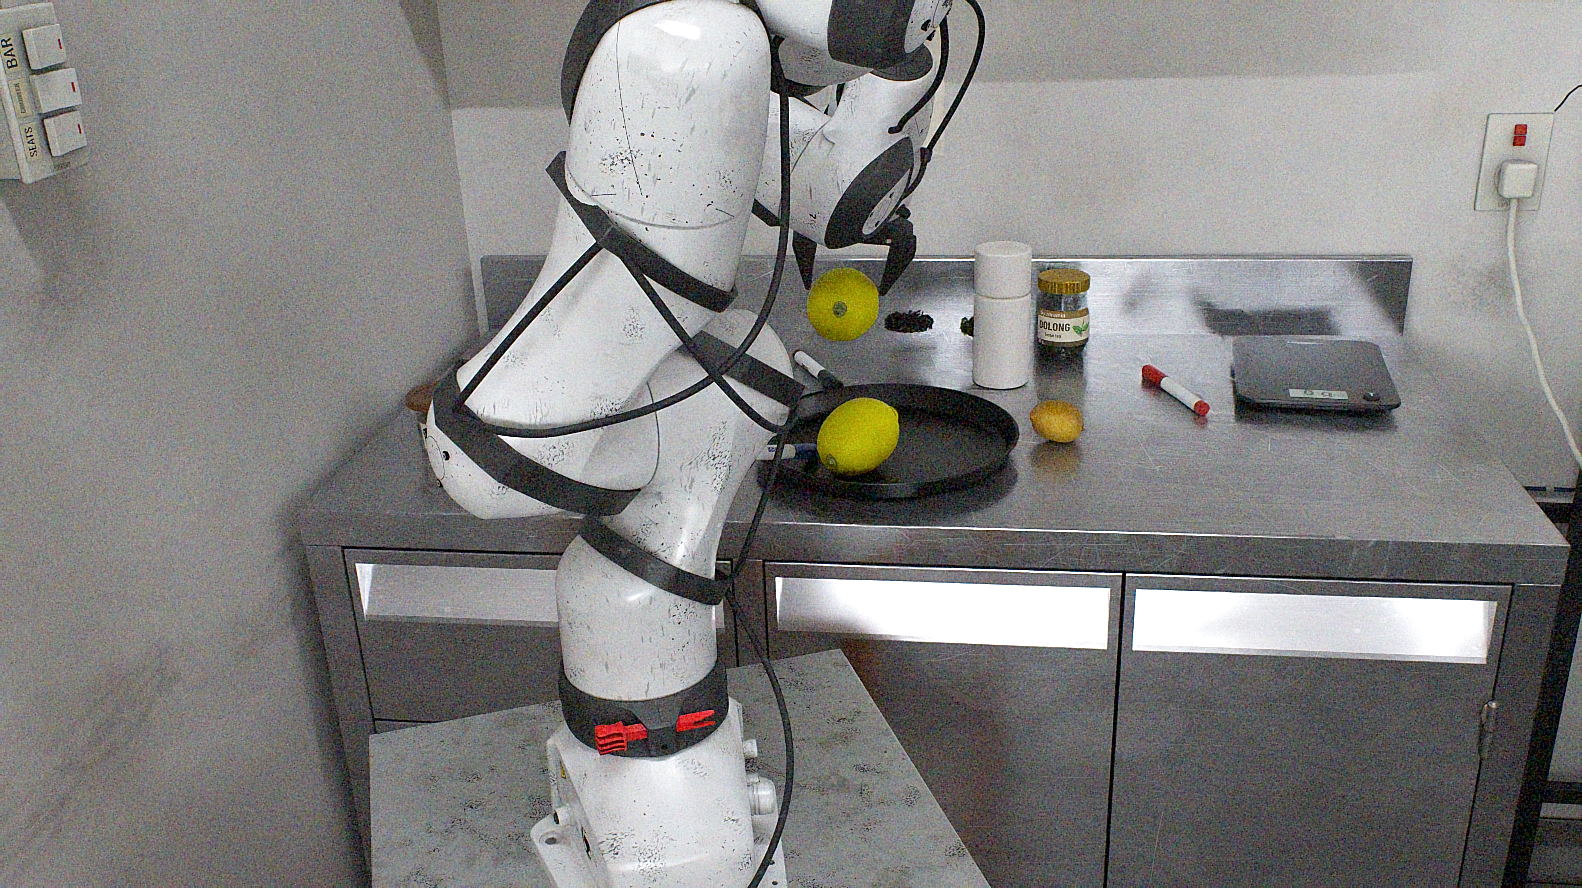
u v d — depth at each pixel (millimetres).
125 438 1185
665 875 932
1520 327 1786
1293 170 1750
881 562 1348
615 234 761
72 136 1050
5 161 1013
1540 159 1695
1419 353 1817
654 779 956
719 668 1001
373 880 1015
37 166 1020
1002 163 1797
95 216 1140
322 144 1520
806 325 1878
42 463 1082
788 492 1409
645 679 957
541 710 1210
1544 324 1780
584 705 972
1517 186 1682
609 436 864
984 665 1377
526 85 1845
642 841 936
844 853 1022
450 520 1398
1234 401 1588
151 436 1222
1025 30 1730
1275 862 1419
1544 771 1946
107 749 1169
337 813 1586
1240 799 1396
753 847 959
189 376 1278
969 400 1571
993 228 1832
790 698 1212
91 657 1146
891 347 1807
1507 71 1671
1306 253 1788
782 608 1395
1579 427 1825
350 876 1622
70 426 1114
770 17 759
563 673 1000
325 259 1532
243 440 1372
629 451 886
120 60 1168
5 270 1038
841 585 1385
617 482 900
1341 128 1723
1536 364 1660
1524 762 1335
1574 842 2059
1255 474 1405
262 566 1412
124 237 1179
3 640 1043
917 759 1431
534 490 863
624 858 932
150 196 1214
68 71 1039
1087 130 1766
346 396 1588
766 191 1138
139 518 1207
